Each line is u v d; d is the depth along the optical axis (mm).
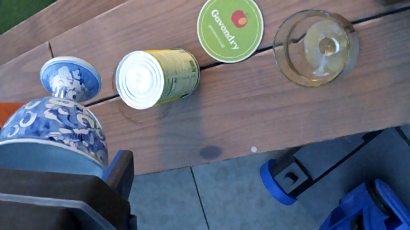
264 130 547
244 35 534
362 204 998
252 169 1723
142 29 606
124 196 214
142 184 2010
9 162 238
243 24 531
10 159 239
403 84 455
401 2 439
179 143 612
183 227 1945
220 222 1844
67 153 266
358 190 1217
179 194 1918
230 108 564
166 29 588
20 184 166
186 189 1895
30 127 203
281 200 1488
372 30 461
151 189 1990
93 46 655
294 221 1677
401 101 460
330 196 1416
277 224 1716
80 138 211
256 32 525
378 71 466
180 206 1929
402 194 1296
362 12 462
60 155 265
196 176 1856
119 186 202
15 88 766
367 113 481
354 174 1363
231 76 555
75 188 167
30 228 143
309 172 1415
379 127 477
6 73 772
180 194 1916
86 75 262
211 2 546
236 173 1761
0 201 157
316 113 511
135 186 2033
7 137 200
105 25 636
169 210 1963
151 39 602
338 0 473
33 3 2144
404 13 440
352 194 1231
